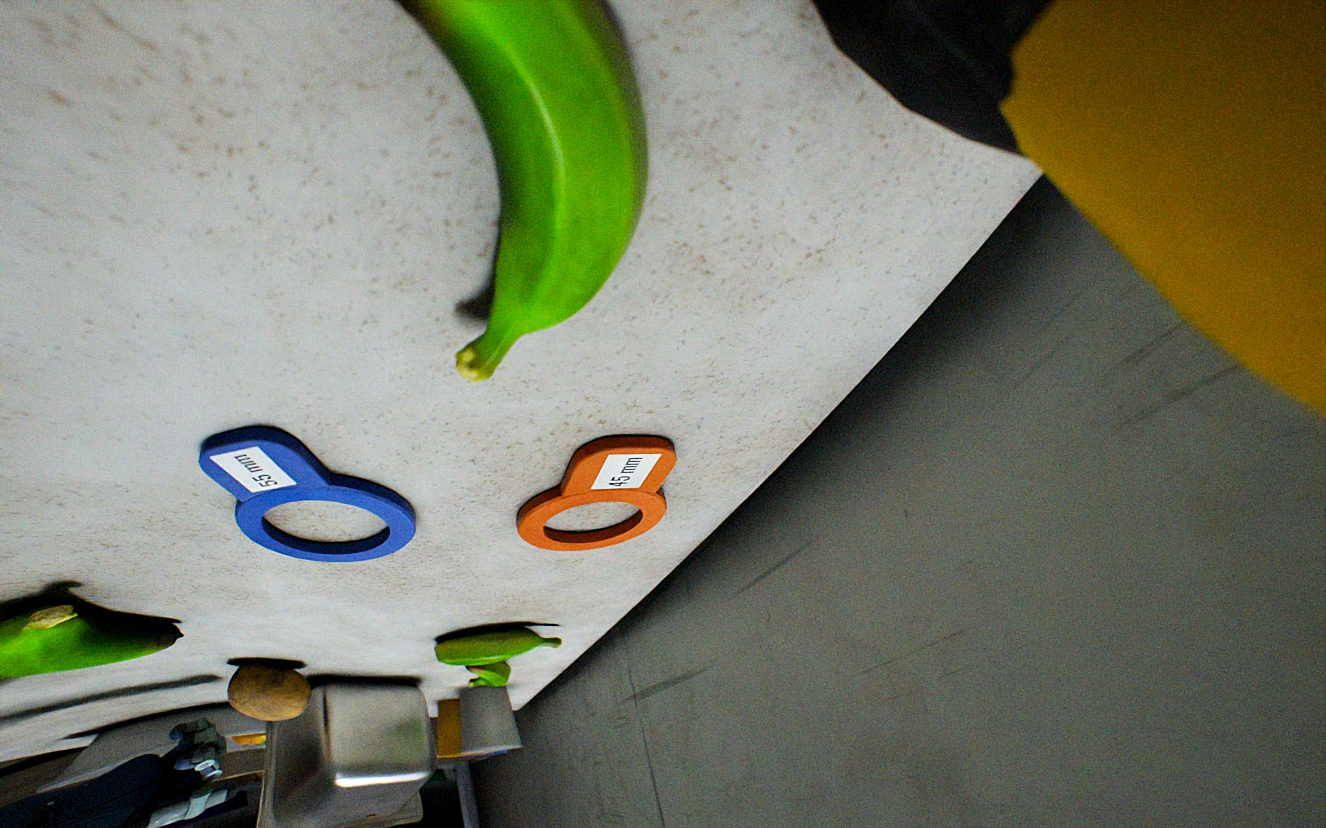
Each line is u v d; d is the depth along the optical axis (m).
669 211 0.124
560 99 0.073
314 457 0.170
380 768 0.438
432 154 0.098
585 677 0.615
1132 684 0.123
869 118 0.110
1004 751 0.155
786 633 0.278
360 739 0.445
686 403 0.193
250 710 0.367
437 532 0.238
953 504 0.188
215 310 0.111
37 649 0.212
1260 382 0.104
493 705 0.622
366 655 0.416
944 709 0.181
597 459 0.200
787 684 0.274
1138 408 0.125
